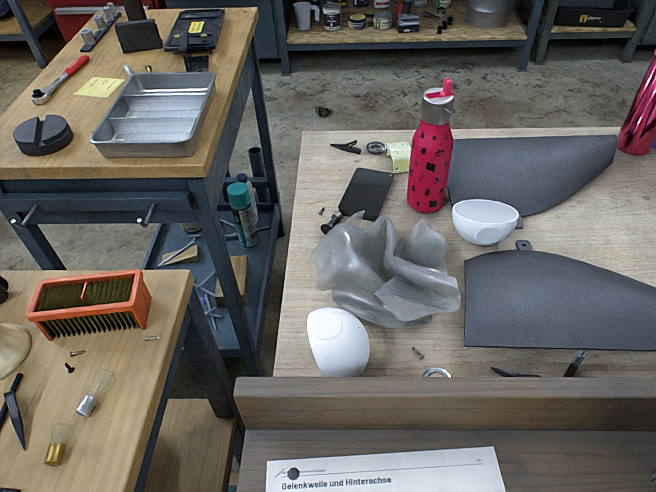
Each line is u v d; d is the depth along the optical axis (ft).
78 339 1.886
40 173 2.810
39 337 1.897
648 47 9.595
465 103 8.334
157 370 1.784
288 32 8.982
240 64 3.665
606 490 1.403
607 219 2.683
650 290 2.191
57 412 1.681
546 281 2.220
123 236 6.304
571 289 2.178
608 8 9.317
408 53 9.691
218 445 2.766
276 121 8.100
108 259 6.029
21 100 3.306
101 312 1.786
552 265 2.330
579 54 9.468
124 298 1.852
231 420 2.866
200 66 3.540
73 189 2.996
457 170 2.838
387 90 8.708
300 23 8.914
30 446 1.602
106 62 3.668
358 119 8.076
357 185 2.874
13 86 9.177
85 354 1.838
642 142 2.994
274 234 5.494
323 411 1.448
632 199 2.791
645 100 2.844
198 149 2.855
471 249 2.555
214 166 3.239
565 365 2.076
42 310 1.803
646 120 2.898
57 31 10.826
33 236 3.266
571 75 8.906
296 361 2.123
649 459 1.460
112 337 1.888
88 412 1.647
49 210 2.999
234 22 4.124
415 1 9.618
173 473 2.667
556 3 8.458
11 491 1.481
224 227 5.628
